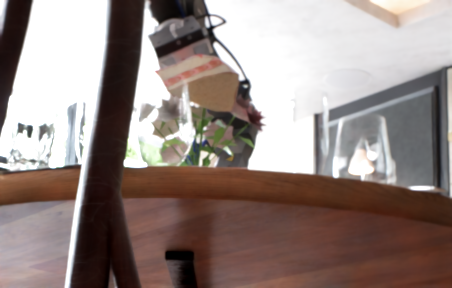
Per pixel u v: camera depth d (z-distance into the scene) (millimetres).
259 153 7697
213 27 1629
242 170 1047
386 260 1242
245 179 1046
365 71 6592
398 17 5981
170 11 1657
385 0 6021
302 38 6196
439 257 1216
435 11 5774
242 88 1916
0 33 762
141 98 7196
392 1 6028
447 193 6272
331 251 1215
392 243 1168
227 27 6109
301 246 1200
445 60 6382
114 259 746
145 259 1297
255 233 1158
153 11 1662
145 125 7681
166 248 1240
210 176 1047
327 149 7126
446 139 6350
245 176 1046
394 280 1337
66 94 7196
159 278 1394
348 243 1178
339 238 1160
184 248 1236
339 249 1205
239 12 5924
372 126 6840
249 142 1588
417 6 6064
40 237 1221
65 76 6904
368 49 6292
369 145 6831
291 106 7197
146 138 7939
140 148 16303
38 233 1205
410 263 1250
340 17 5920
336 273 1317
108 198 742
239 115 1645
